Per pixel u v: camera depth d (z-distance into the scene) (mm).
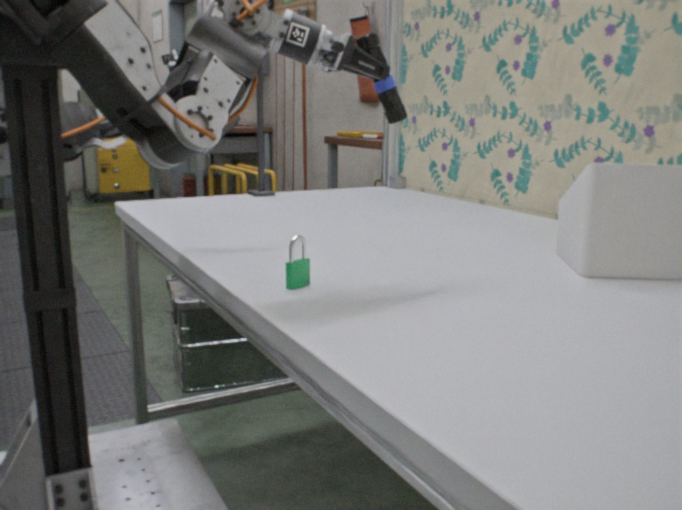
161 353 2758
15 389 2383
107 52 621
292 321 751
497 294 866
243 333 874
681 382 588
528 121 1497
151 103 643
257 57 760
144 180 7069
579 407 539
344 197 1769
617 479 432
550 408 537
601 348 673
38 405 821
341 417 635
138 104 641
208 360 2380
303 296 850
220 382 2415
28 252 779
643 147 1235
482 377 599
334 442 2041
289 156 4517
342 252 1107
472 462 455
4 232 5355
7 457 868
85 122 955
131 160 6957
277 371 2482
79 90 6942
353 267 1005
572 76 1369
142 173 7043
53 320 809
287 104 4459
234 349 2405
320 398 674
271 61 4617
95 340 2899
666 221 924
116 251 4665
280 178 4688
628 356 651
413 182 1934
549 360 640
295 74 4304
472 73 1651
